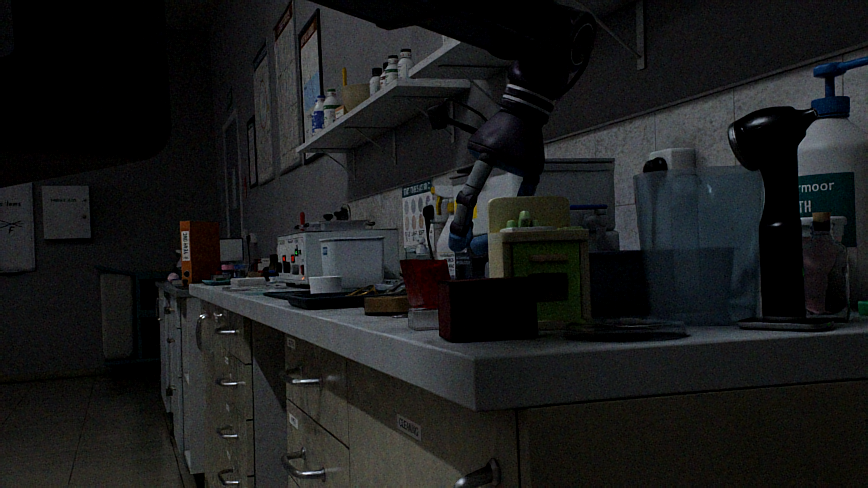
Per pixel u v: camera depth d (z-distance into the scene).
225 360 2.669
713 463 0.711
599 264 0.961
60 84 0.333
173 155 8.418
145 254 8.324
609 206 1.178
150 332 8.329
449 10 0.757
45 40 0.330
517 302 0.766
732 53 1.340
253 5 5.830
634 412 0.689
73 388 7.365
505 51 0.945
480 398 0.647
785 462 0.732
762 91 1.264
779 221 0.778
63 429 5.517
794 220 0.775
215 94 8.300
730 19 1.343
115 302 7.809
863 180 1.008
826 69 1.037
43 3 0.330
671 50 1.482
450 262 2.066
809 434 0.740
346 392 1.208
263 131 5.647
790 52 1.230
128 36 0.351
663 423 0.697
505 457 0.701
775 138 0.770
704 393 0.710
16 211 7.979
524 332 0.766
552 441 0.666
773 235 0.779
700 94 1.391
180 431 4.163
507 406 0.654
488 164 0.995
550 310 0.840
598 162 1.181
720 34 1.365
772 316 0.783
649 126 1.525
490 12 0.837
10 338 7.965
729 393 0.717
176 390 4.311
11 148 0.329
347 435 1.210
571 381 0.672
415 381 0.781
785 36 1.239
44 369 8.046
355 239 2.146
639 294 0.980
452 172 2.435
